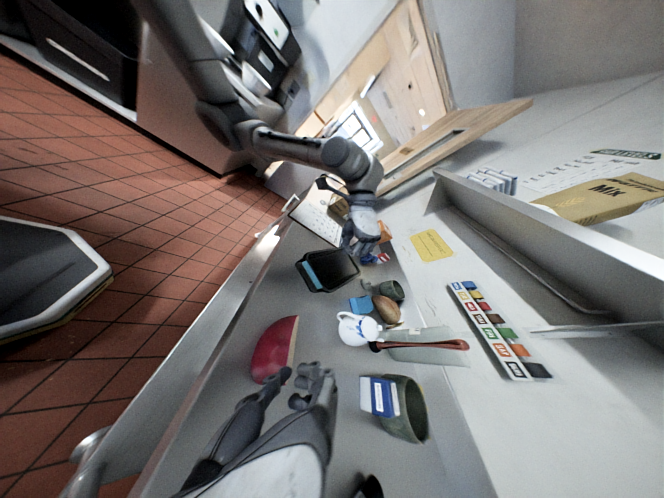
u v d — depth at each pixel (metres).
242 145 0.330
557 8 0.801
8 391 0.431
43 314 0.411
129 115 0.998
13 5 0.729
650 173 0.498
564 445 0.324
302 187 1.886
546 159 0.750
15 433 0.411
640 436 0.288
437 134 1.179
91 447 0.437
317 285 0.340
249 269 0.903
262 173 1.863
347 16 0.954
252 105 0.931
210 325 0.643
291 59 0.990
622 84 0.750
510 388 0.408
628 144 0.583
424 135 1.340
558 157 0.719
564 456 0.317
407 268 0.854
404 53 2.479
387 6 0.920
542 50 0.946
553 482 0.309
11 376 0.442
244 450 0.085
